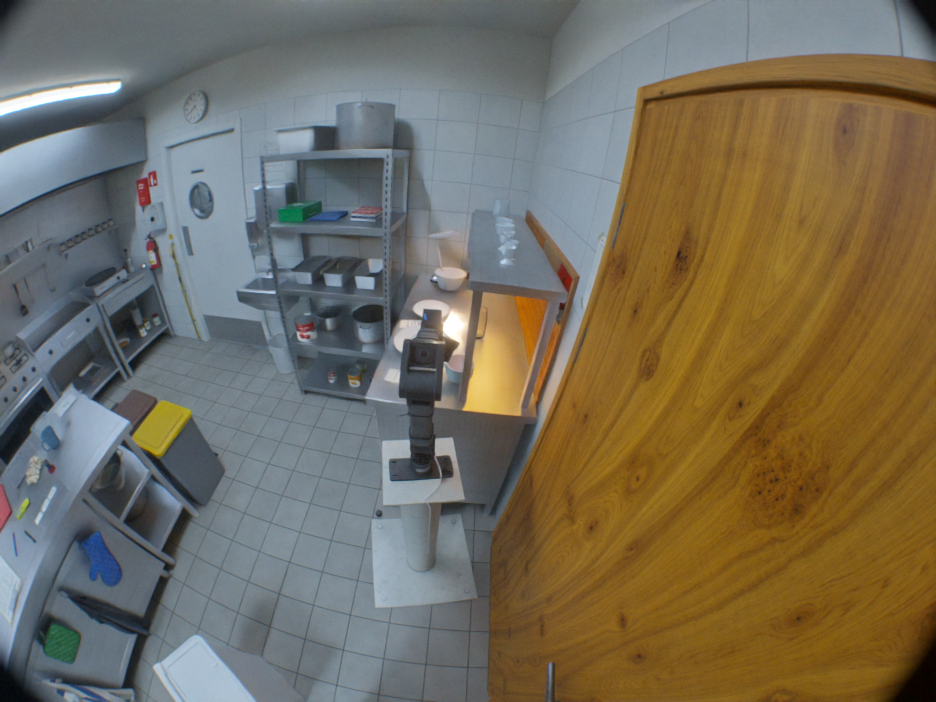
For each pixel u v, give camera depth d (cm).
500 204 157.7
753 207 23.3
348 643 97.2
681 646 19.5
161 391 201.5
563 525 67.4
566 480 72.2
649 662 22.6
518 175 179.8
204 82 132.5
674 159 37.9
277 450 185.9
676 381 37.7
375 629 106.2
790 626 8.6
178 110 141.1
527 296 91.4
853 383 11.4
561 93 112.7
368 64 141.3
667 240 41.8
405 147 172.8
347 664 87.7
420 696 79.3
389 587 125.9
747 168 23.1
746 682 8.5
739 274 26.6
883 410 7.9
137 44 51.6
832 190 12.3
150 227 197.3
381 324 209.7
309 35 124.0
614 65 59.0
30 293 94.8
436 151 173.9
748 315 25.2
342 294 181.7
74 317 132.0
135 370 212.4
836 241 13.0
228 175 181.7
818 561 9.6
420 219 199.8
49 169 62.1
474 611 120.2
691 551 26.0
